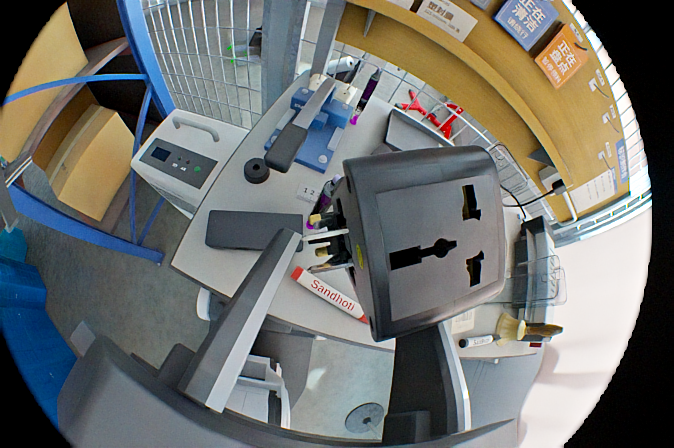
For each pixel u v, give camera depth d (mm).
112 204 526
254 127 287
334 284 237
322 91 233
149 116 658
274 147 184
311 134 288
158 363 649
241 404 236
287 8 241
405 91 1802
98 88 470
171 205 942
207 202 235
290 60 378
